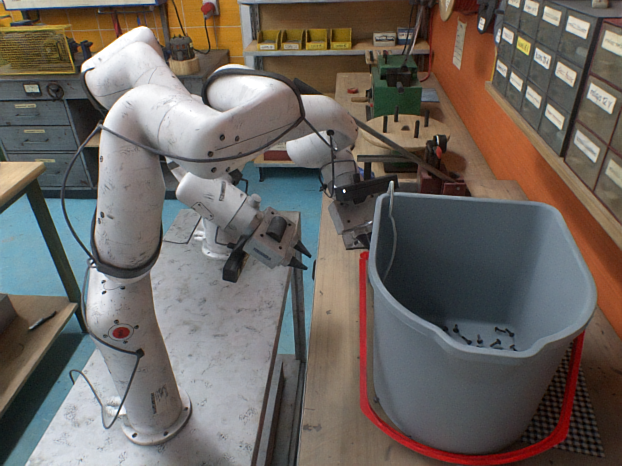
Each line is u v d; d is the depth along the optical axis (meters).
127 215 0.585
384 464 0.668
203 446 0.788
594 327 0.880
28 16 3.120
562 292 0.674
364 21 3.019
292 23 3.058
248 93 0.614
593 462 0.658
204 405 0.858
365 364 0.682
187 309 1.079
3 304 1.870
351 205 0.916
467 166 1.664
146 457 0.773
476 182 1.392
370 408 0.679
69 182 3.098
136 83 0.839
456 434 0.640
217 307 1.082
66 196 3.202
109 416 0.812
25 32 2.613
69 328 2.139
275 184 3.296
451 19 2.335
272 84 0.613
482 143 1.790
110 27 3.163
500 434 0.640
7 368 1.705
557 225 0.723
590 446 0.678
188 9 3.066
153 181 0.593
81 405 0.863
